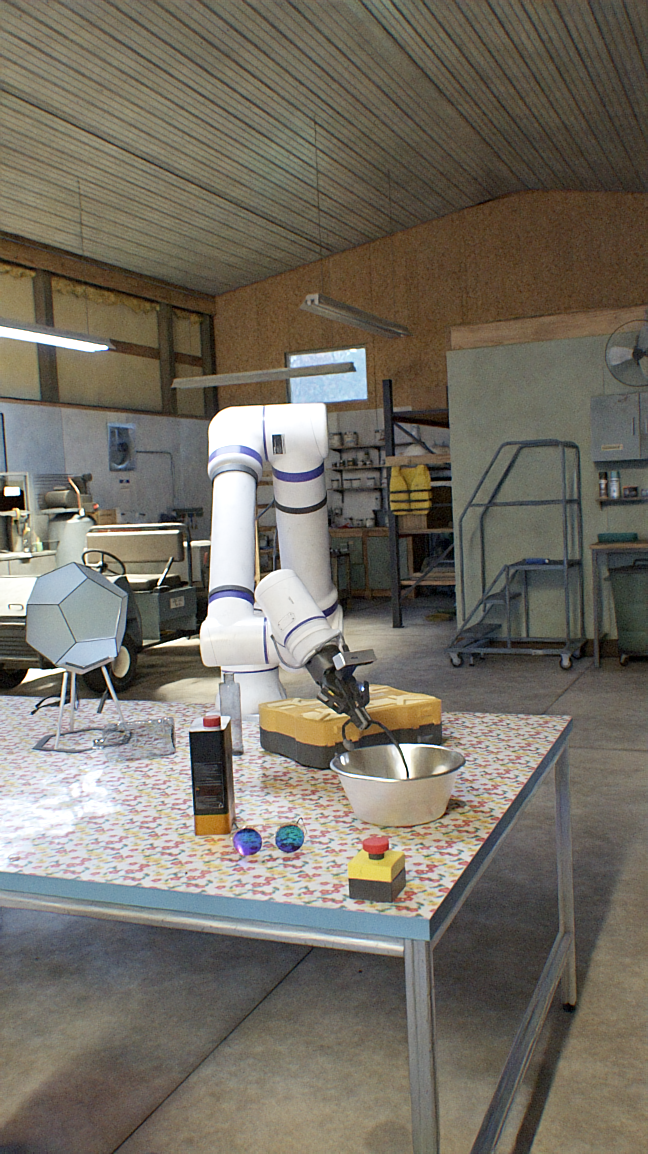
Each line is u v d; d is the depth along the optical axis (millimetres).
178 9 7247
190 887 1602
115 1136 2242
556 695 6653
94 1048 2609
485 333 8142
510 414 8126
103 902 1659
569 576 8059
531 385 8041
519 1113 2255
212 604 2217
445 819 1871
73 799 2112
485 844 1757
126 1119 2302
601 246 12350
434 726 2387
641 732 5579
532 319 7988
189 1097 2375
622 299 12311
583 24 7526
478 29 7852
